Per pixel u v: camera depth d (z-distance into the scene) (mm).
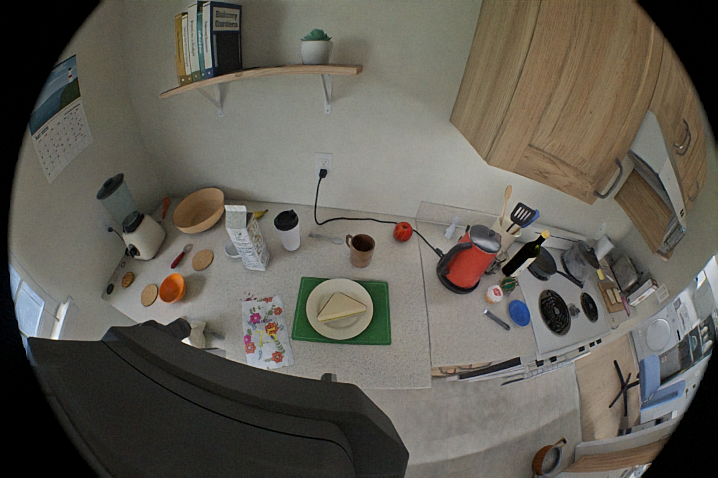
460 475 730
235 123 605
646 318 550
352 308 560
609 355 1231
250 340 505
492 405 1092
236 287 605
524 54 211
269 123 619
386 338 567
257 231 576
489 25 280
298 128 641
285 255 718
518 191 778
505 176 731
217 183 813
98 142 299
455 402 1126
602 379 1047
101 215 406
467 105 462
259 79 493
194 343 430
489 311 641
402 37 405
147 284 520
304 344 530
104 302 412
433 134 641
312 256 731
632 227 805
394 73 495
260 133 646
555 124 281
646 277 633
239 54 390
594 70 155
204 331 486
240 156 715
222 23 255
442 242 856
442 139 651
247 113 581
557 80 215
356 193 857
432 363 532
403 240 805
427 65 465
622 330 768
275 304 593
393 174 778
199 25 212
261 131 641
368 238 707
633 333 1324
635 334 1274
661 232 332
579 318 650
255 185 830
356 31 396
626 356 1150
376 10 343
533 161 357
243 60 431
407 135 653
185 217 725
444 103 552
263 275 652
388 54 449
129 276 500
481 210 883
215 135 631
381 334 573
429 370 517
